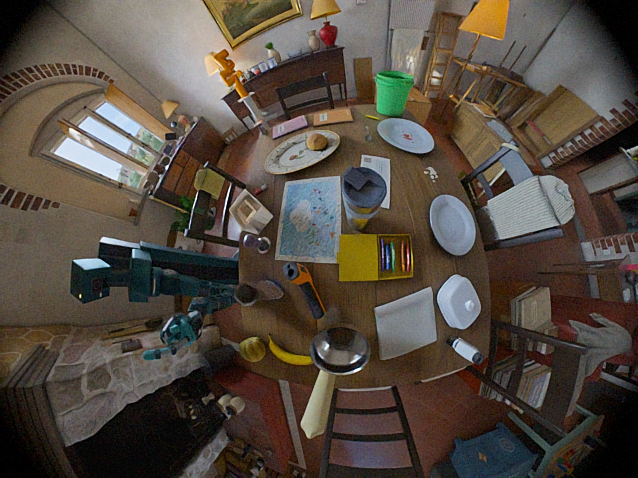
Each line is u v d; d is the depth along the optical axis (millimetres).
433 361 207
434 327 238
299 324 353
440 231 288
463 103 521
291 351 337
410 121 375
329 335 312
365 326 305
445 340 214
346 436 207
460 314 188
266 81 1033
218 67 719
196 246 1514
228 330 1241
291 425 722
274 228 445
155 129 938
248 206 435
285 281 395
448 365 183
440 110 1091
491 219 285
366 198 202
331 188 420
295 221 428
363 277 322
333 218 397
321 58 791
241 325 1208
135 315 702
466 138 720
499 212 222
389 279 318
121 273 188
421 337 242
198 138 1484
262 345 330
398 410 261
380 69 1002
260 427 515
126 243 255
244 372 1011
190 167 1450
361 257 335
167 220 1429
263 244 412
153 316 937
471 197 381
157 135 1040
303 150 489
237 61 796
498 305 351
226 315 1289
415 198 339
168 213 1445
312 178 449
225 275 877
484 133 482
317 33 588
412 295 283
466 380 355
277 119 1951
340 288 349
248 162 1773
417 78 957
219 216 1667
